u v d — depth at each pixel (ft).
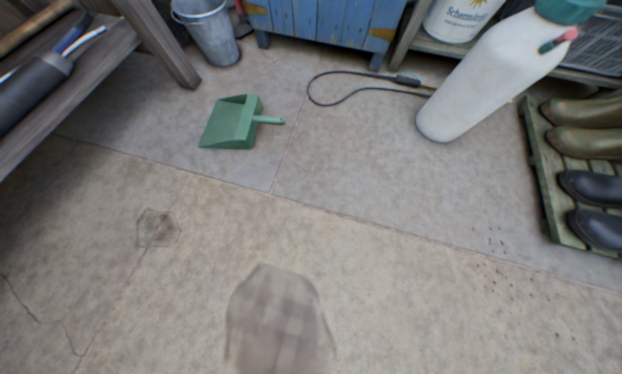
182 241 1.705
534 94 2.506
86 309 1.494
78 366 1.367
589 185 1.668
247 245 1.702
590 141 1.834
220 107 2.314
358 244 1.723
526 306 1.558
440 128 1.983
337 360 1.400
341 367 1.385
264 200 1.869
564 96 2.502
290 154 2.079
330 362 1.395
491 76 1.399
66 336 1.425
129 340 1.423
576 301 1.579
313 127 2.228
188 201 1.850
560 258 1.709
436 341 1.456
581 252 1.733
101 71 1.632
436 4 2.129
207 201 1.854
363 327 1.482
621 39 1.804
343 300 1.550
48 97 1.495
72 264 1.616
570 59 2.046
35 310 1.485
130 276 1.596
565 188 1.773
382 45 2.214
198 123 2.219
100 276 1.585
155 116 2.247
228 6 3.130
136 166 1.987
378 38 2.158
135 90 2.402
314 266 1.645
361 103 2.388
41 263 1.614
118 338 1.427
